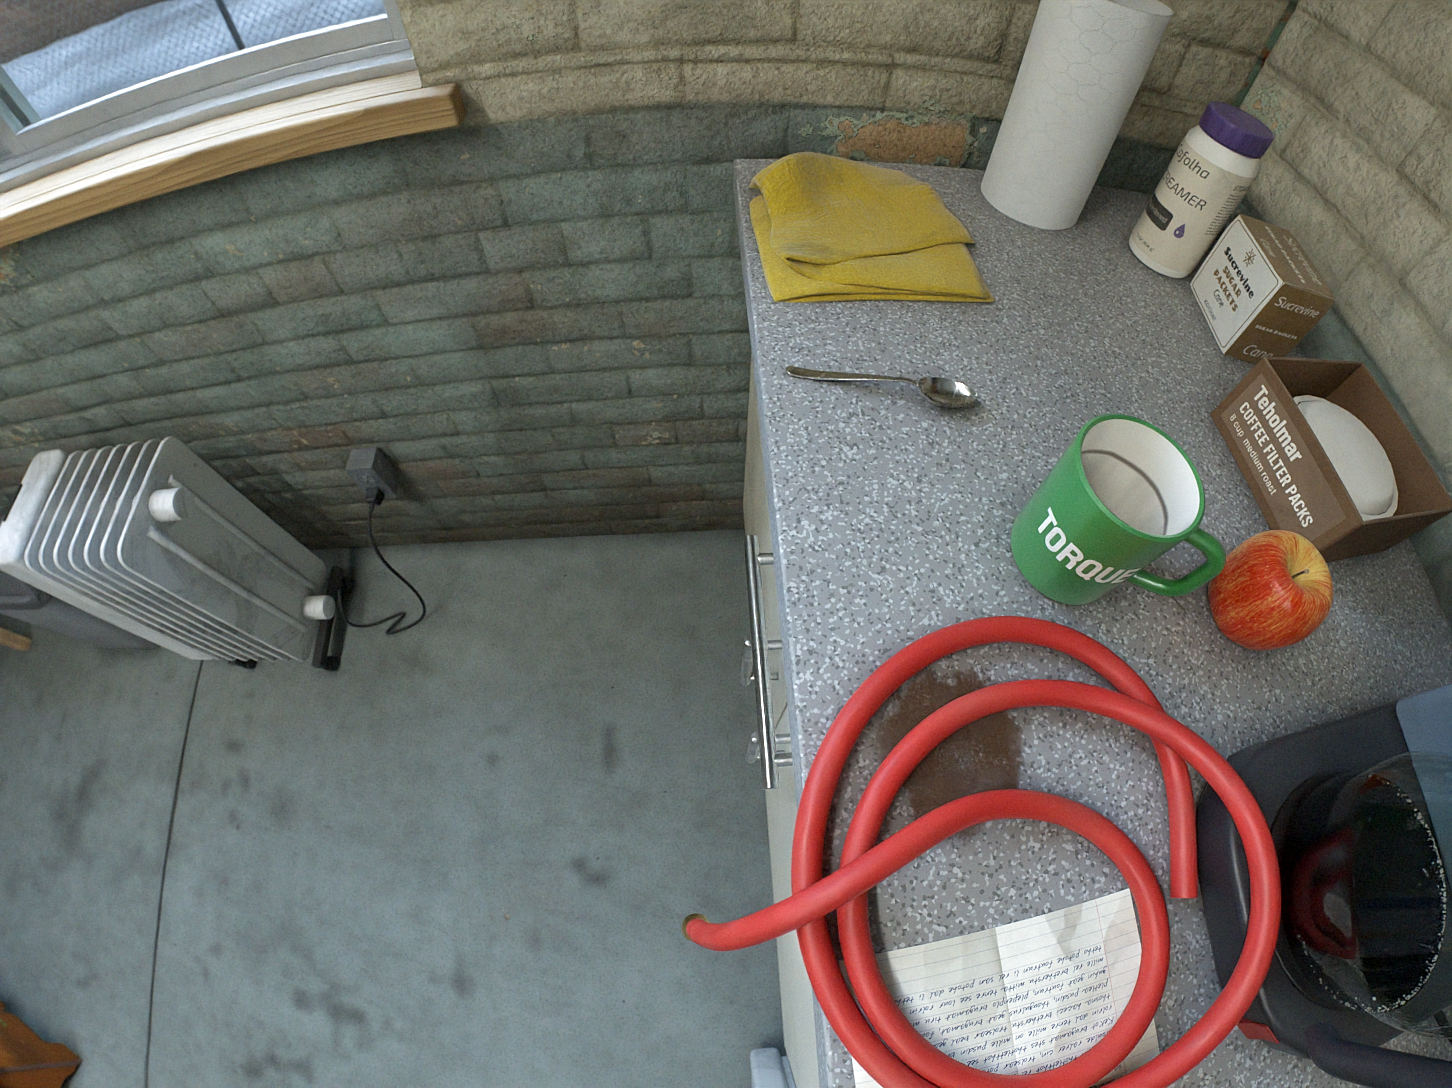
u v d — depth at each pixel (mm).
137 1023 801
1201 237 471
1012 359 451
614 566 1345
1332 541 328
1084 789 302
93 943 862
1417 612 352
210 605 859
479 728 1167
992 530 378
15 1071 620
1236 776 256
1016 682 318
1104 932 264
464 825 1074
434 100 477
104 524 703
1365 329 417
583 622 1282
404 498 1171
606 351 862
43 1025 757
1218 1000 215
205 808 1038
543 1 434
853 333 457
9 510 681
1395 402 398
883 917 273
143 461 751
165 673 1173
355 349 795
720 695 1217
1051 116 446
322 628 1175
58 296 589
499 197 620
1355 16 338
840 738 302
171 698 1146
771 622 758
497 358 851
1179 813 281
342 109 473
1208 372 460
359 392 880
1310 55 396
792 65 511
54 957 831
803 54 499
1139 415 431
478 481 1138
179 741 1100
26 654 1160
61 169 486
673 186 630
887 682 316
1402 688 323
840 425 414
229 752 1101
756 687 439
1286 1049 203
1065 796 300
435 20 431
